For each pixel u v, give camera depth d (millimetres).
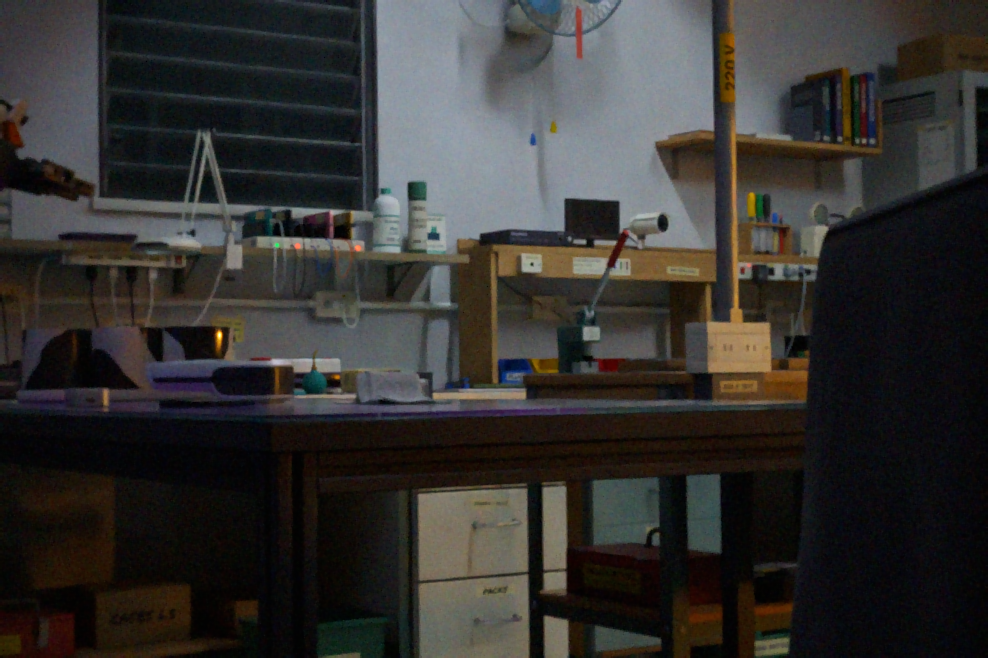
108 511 4194
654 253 4875
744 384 2428
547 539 4119
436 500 3952
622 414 1517
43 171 2284
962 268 842
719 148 2439
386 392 2078
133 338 2806
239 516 4384
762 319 5372
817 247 5292
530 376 2759
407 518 3933
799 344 5134
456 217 4772
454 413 1542
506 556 4053
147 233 4272
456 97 4785
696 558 2569
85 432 1718
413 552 3939
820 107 5283
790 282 5158
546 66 4957
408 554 3932
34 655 3736
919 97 5424
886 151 5545
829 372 1083
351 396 3829
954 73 5302
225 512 4363
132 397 2793
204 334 2809
